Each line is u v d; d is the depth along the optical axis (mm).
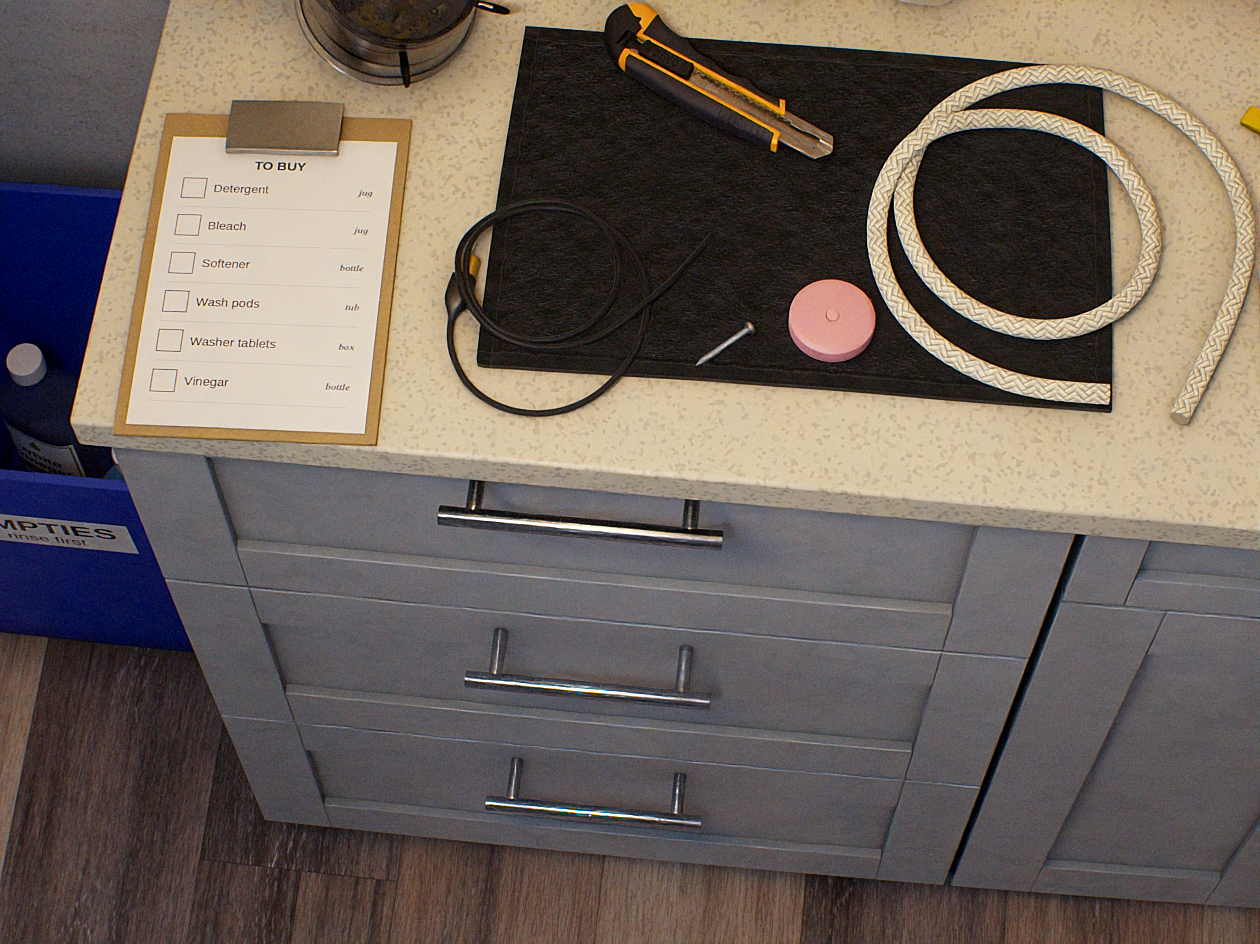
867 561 1575
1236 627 1592
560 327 1449
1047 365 1439
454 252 1477
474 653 1777
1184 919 2214
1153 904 2221
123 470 1546
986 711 1759
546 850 2246
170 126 1515
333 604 1703
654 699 1686
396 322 1455
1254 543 1413
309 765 2008
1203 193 1498
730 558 1591
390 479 1538
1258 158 1511
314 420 1422
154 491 1569
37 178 2134
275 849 2245
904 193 1478
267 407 1426
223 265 1469
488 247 1479
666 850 2109
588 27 1552
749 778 1929
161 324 1451
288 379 1434
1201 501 1404
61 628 2305
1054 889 2110
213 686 1869
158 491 1569
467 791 2048
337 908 2220
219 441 1428
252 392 1430
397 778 2037
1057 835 1984
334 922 2214
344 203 1489
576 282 1463
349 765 2021
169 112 1524
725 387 1436
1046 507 1402
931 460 1415
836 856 2081
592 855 2244
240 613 1735
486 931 2211
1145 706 1745
